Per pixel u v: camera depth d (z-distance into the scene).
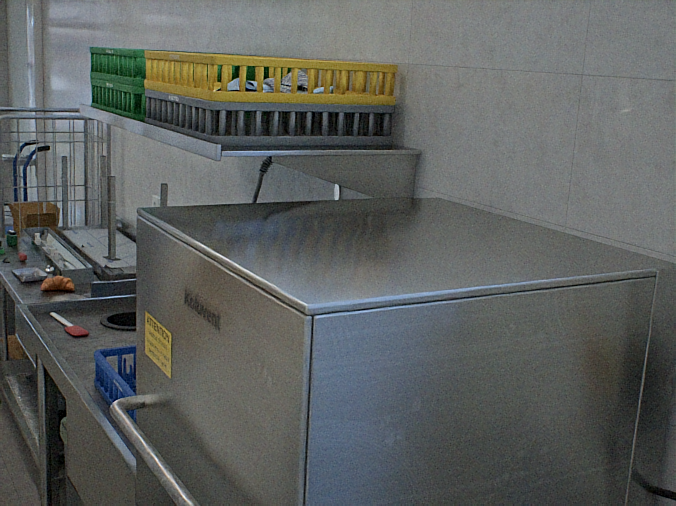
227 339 1.328
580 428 1.401
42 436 3.049
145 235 1.652
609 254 1.516
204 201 3.477
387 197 2.148
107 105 2.694
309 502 1.163
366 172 2.102
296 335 1.122
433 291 1.195
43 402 3.021
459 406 1.259
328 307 1.109
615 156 1.629
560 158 1.753
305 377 1.116
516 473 1.350
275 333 1.177
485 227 1.681
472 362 1.253
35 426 3.671
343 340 1.132
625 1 1.585
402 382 1.197
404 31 2.197
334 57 2.509
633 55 1.577
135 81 2.439
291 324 1.133
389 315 1.160
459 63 2.014
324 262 1.327
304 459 1.144
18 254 3.931
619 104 1.613
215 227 1.542
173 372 1.562
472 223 1.715
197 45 3.431
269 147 2.008
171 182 3.806
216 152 1.878
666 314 1.448
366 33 2.352
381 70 2.147
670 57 1.508
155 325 1.633
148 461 1.481
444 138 2.082
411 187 2.177
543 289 1.295
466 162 2.016
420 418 1.228
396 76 2.241
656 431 1.504
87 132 4.857
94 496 2.241
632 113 1.588
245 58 1.962
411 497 1.252
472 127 1.988
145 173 4.118
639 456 1.496
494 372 1.279
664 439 1.521
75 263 3.743
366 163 2.096
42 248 4.047
